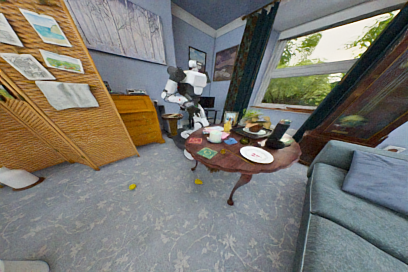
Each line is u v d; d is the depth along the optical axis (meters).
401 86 0.784
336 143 0.700
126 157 1.187
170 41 1.363
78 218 0.651
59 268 0.466
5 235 0.565
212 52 2.156
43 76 0.588
